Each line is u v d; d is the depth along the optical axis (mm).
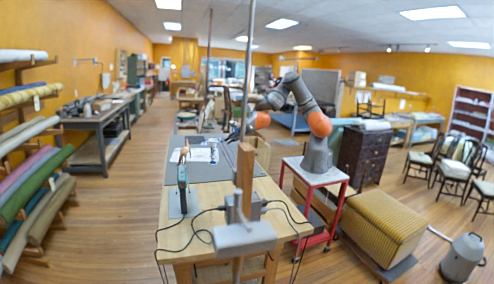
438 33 3784
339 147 3239
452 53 5172
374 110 5112
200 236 780
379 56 7986
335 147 3195
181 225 826
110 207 1940
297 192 2502
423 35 4277
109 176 2533
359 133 2607
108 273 1177
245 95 709
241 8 4415
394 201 1636
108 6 3741
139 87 5849
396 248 1215
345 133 2849
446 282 1170
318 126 1462
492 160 3891
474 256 1026
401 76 7083
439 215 2162
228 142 1423
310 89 6494
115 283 1115
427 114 5256
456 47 4418
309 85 6538
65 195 1587
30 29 1391
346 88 4555
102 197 2068
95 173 2528
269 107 1526
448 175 2380
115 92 4577
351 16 4090
